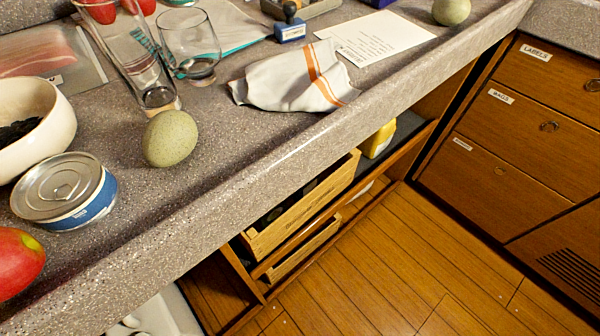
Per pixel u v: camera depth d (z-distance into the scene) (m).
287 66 0.431
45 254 0.247
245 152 0.341
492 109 0.844
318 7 0.555
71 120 0.325
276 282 1.111
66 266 0.255
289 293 1.086
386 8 0.593
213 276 1.124
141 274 0.254
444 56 0.442
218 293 1.084
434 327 1.016
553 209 0.866
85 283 0.219
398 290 1.094
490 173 0.971
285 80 0.418
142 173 0.321
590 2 0.558
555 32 0.624
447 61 0.470
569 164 0.762
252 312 1.000
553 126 0.739
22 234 0.231
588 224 0.808
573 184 0.781
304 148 0.316
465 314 1.042
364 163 0.909
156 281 0.281
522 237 1.013
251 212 0.329
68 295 0.214
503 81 0.777
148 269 0.257
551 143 0.768
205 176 0.319
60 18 0.562
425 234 1.239
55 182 0.272
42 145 0.289
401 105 0.454
